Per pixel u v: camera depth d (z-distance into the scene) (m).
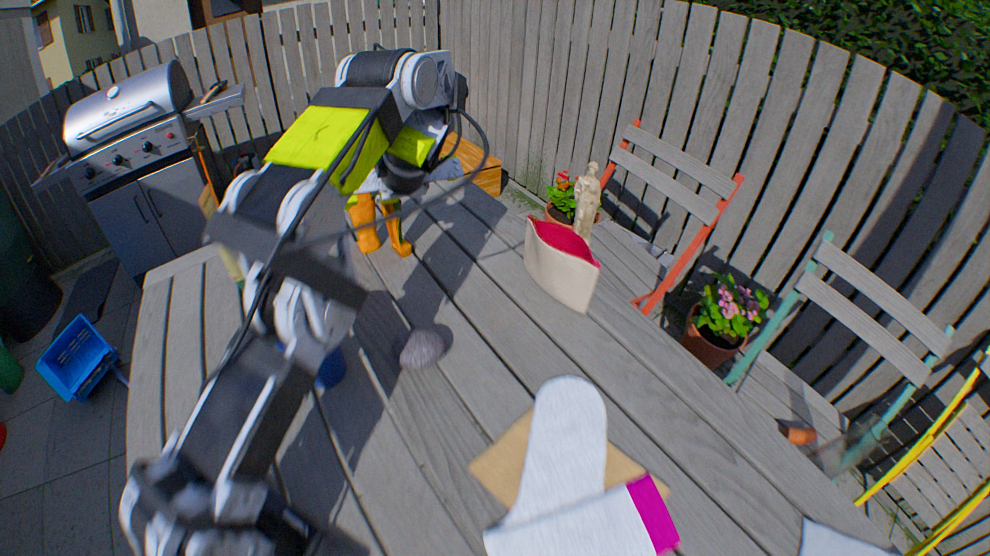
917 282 0.572
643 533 0.261
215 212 0.189
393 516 0.280
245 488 0.169
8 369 0.711
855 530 0.213
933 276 0.520
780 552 0.224
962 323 0.438
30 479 0.503
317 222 0.194
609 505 0.283
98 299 1.323
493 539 0.261
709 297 1.113
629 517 0.274
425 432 0.350
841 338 0.845
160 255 1.313
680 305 1.524
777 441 0.325
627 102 1.330
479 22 1.921
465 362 0.422
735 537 0.249
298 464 0.306
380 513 0.280
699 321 1.104
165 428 0.310
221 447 0.172
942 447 0.412
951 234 0.446
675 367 0.418
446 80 0.299
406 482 0.307
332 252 0.572
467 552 0.259
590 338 0.455
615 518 0.274
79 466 0.669
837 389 0.880
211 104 1.169
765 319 1.114
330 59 2.032
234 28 1.532
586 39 1.357
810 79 0.697
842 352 0.861
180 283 0.494
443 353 0.410
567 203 1.533
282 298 0.207
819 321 0.913
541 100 1.768
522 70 1.807
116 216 1.069
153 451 0.276
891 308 0.440
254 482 0.186
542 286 0.516
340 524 0.267
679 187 0.833
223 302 0.470
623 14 1.145
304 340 0.223
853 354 0.810
